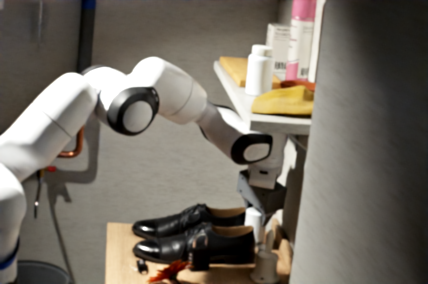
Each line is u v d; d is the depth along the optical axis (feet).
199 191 8.910
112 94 5.761
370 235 3.293
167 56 8.512
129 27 8.401
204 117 6.855
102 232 8.928
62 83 5.681
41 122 5.592
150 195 8.871
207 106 6.813
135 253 6.953
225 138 6.763
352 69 3.548
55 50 8.388
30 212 8.798
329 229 3.739
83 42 8.134
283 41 7.030
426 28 2.877
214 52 8.547
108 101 5.757
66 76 5.725
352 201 3.494
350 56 3.574
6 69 8.388
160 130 8.702
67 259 8.971
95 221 8.889
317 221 3.895
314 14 6.483
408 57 3.017
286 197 7.555
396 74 3.116
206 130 6.951
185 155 8.795
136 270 6.717
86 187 8.784
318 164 3.917
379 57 3.275
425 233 2.830
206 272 6.812
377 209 3.240
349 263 3.489
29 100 8.492
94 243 8.952
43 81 8.457
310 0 6.423
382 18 3.252
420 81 2.917
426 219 2.829
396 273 3.037
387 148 3.175
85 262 8.999
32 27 8.085
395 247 3.061
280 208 7.161
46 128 5.591
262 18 8.502
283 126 5.380
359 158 3.441
